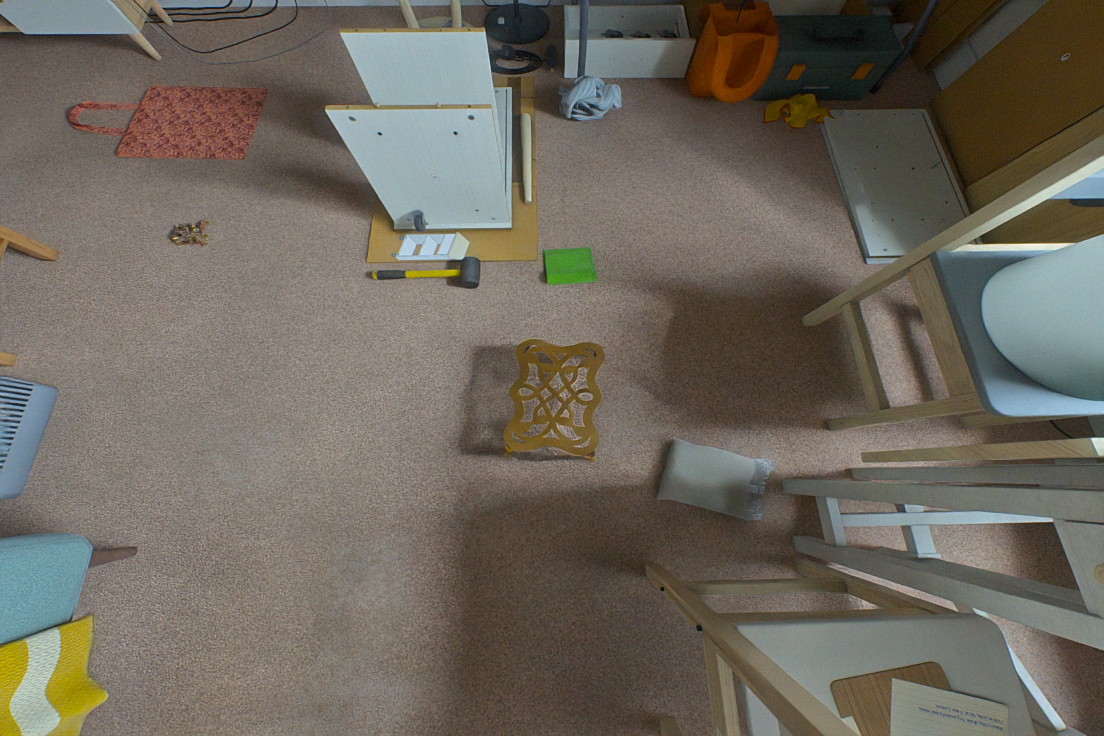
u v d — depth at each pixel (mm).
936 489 665
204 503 1080
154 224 1352
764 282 1302
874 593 786
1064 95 1177
